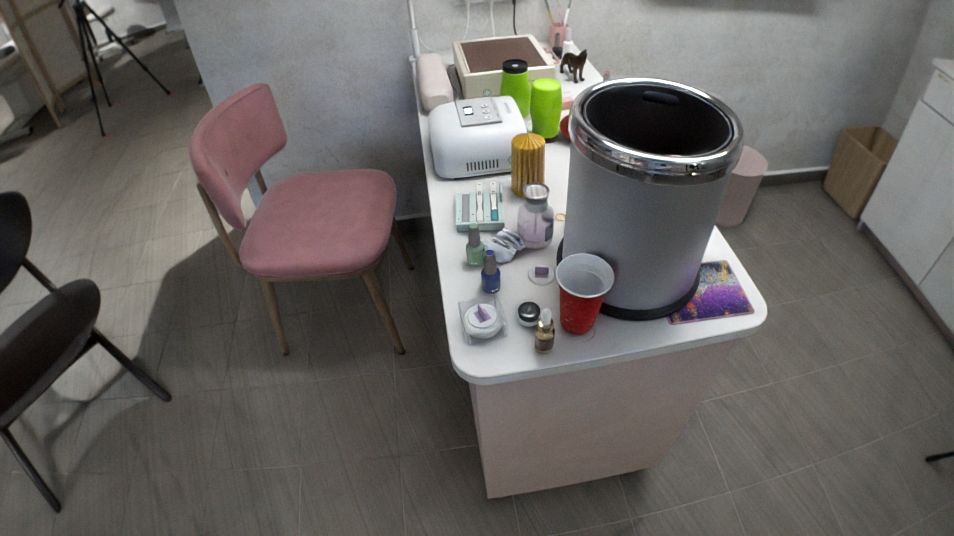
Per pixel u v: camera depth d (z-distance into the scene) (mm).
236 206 1173
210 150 1155
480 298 790
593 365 708
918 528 1006
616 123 718
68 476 1339
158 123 3083
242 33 1370
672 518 1182
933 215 1403
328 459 1386
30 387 1168
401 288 1837
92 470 1359
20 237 1381
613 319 740
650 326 725
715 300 745
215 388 1578
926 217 1440
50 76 3409
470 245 813
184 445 1429
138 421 1493
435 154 990
